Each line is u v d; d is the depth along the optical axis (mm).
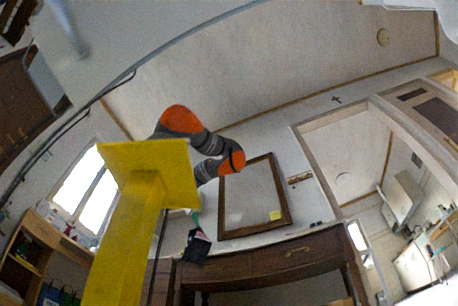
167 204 689
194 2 310
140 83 2202
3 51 732
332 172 3273
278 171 1580
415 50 1680
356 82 2062
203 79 2216
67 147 1558
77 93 418
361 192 3753
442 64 1384
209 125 2633
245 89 2307
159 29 342
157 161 551
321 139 2794
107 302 245
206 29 1832
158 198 559
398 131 1275
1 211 636
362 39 1775
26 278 630
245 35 1882
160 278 905
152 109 2449
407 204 2127
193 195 651
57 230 934
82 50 318
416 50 1675
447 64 1317
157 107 2434
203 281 779
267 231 1201
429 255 1177
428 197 1800
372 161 3127
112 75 400
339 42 1851
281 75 2182
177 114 799
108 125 2287
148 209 478
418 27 1427
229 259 823
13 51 860
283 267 686
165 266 963
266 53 2013
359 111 1770
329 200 1141
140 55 376
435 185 1608
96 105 2136
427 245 1268
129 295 297
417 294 1281
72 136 1656
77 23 296
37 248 868
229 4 315
